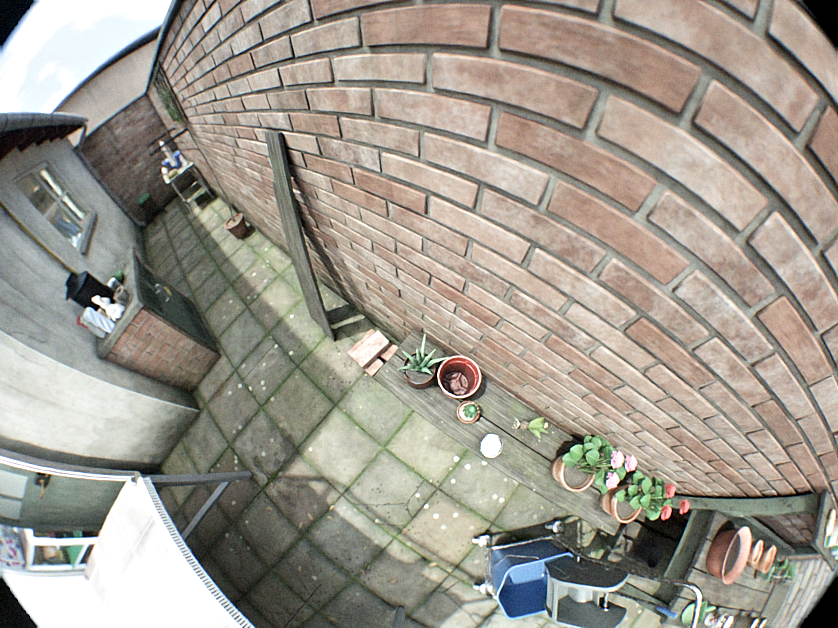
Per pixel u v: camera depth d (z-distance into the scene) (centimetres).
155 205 272.9
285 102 49.7
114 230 163.8
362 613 78.6
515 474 84.8
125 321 81.3
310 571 91.5
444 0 17.0
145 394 93.3
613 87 16.0
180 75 66.8
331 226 95.0
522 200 37.2
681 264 23.6
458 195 44.6
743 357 20.6
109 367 75.1
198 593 29.3
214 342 166.3
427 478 123.0
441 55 24.1
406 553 100.5
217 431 132.1
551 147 26.8
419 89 31.2
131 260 103.5
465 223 49.3
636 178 21.6
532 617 71.5
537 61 18.9
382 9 21.0
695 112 11.2
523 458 87.8
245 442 130.3
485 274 57.9
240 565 86.7
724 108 8.2
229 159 117.3
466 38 20.3
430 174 44.6
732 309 19.5
